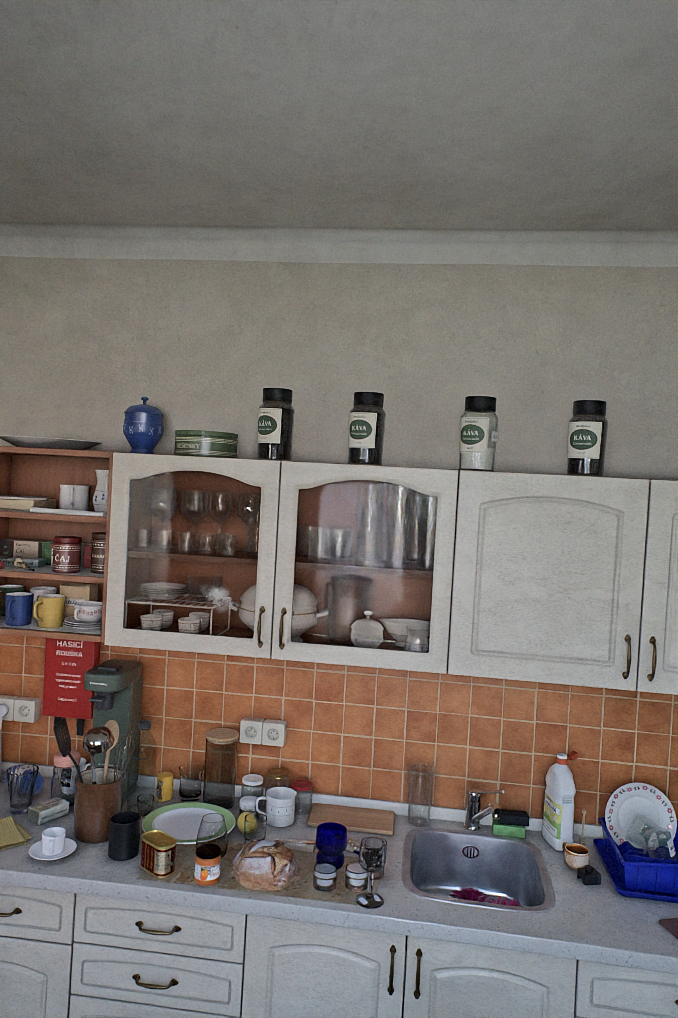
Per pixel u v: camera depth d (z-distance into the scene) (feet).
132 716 7.918
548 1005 5.916
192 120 5.626
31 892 6.453
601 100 5.046
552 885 6.633
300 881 6.444
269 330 7.988
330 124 5.559
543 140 5.638
